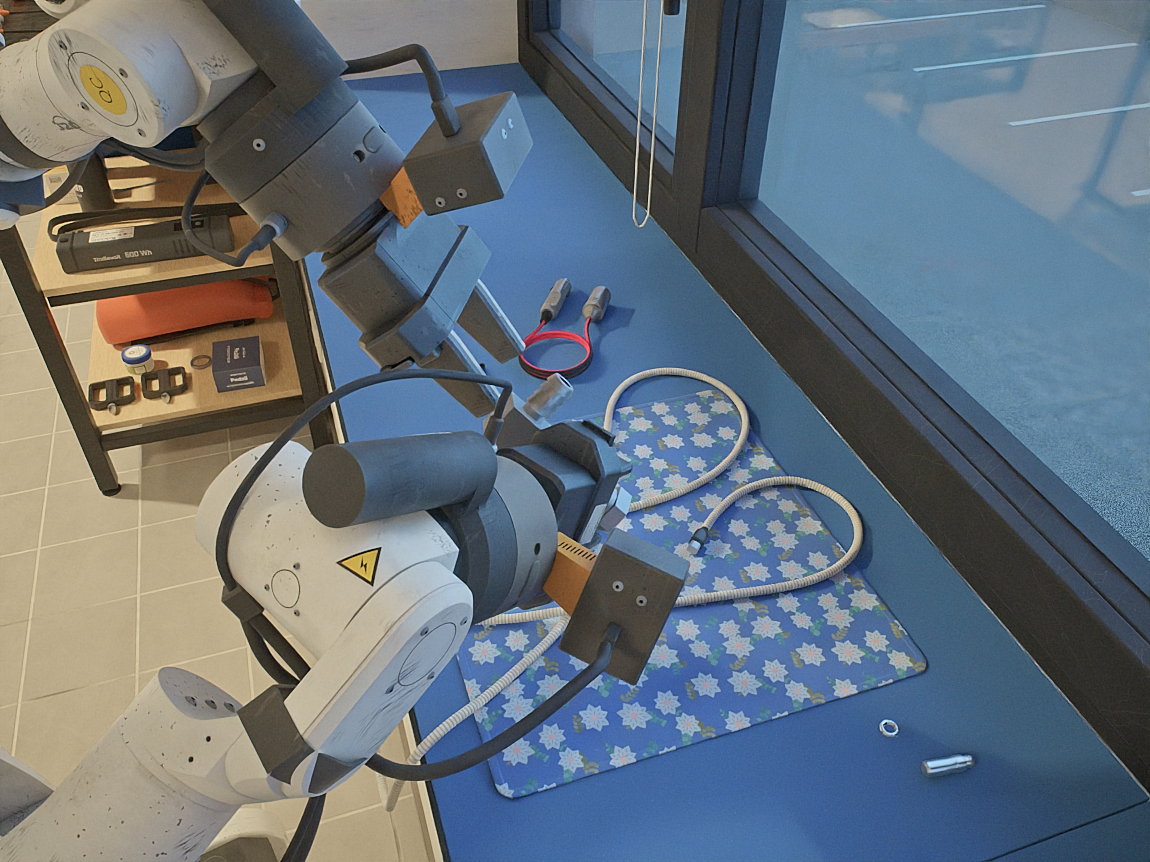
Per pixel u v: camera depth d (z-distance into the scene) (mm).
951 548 797
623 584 484
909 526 838
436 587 389
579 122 1493
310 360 2153
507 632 741
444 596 389
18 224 3216
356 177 495
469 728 677
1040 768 658
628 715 685
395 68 1693
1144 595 643
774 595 773
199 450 2330
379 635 374
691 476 883
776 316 962
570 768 652
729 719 683
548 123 1535
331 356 1028
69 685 1803
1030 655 730
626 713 686
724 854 609
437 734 658
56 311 2803
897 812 632
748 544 817
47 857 370
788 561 802
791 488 872
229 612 1943
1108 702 631
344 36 1632
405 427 936
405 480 392
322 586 387
